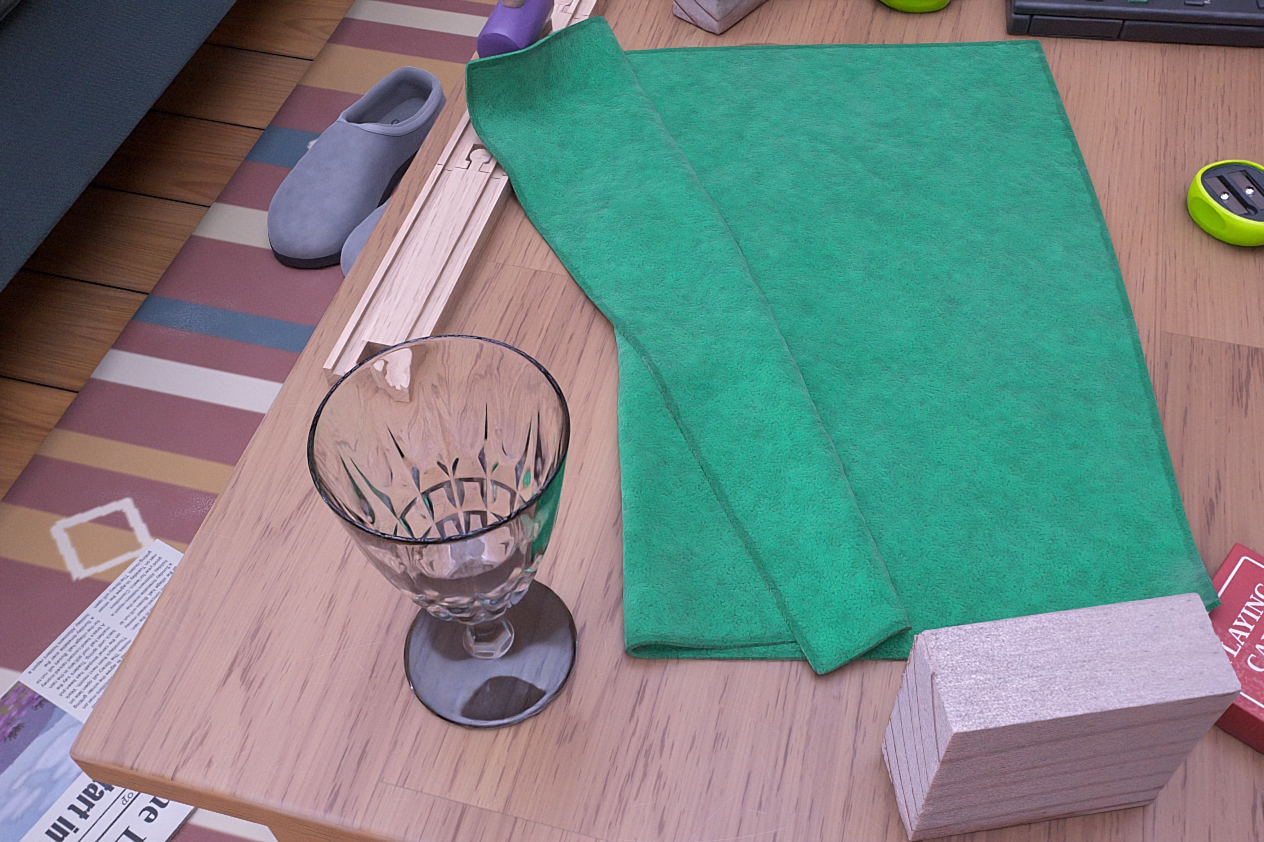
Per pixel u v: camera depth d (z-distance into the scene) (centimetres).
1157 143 66.6
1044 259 61.1
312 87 140.6
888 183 64.8
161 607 50.4
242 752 46.5
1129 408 55.3
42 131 105.3
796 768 45.6
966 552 50.8
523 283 61.2
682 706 47.2
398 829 44.5
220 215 127.7
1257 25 70.3
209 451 108.9
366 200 123.6
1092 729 38.2
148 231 127.1
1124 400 55.5
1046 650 38.3
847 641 47.7
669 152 64.7
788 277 60.7
